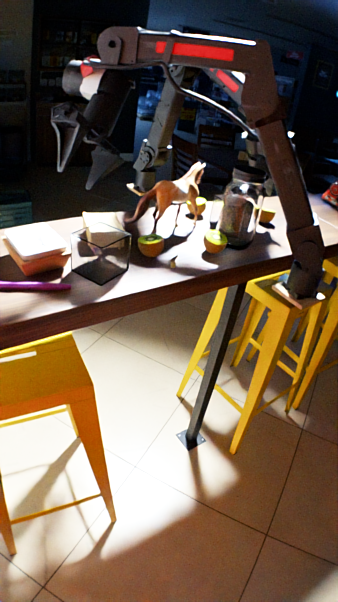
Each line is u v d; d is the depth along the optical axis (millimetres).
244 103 500
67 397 783
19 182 4021
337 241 968
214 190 3085
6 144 4169
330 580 1082
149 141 959
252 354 2002
